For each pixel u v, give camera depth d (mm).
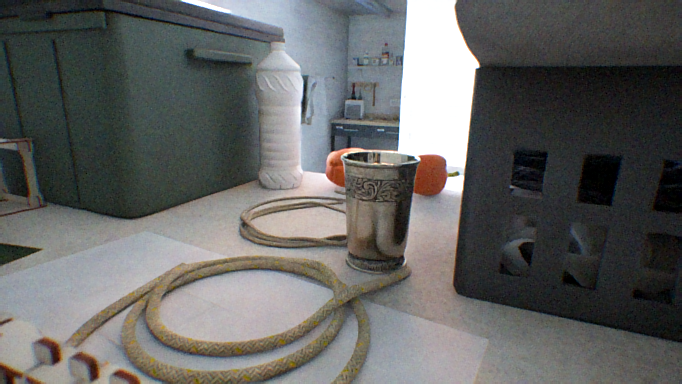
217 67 641
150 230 501
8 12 532
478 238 336
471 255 341
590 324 317
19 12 523
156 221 534
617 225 293
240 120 709
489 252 335
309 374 255
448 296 355
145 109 529
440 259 432
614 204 291
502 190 319
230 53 640
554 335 302
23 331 129
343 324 309
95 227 508
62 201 587
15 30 533
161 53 541
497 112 307
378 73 4645
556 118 293
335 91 4562
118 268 396
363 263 398
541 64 270
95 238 472
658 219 283
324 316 301
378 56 4600
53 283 364
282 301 340
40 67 537
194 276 369
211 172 658
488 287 342
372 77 4687
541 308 329
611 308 308
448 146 3085
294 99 682
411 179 379
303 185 747
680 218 278
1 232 486
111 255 425
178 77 572
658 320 298
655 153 274
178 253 433
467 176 331
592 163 446
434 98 3035
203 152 635
